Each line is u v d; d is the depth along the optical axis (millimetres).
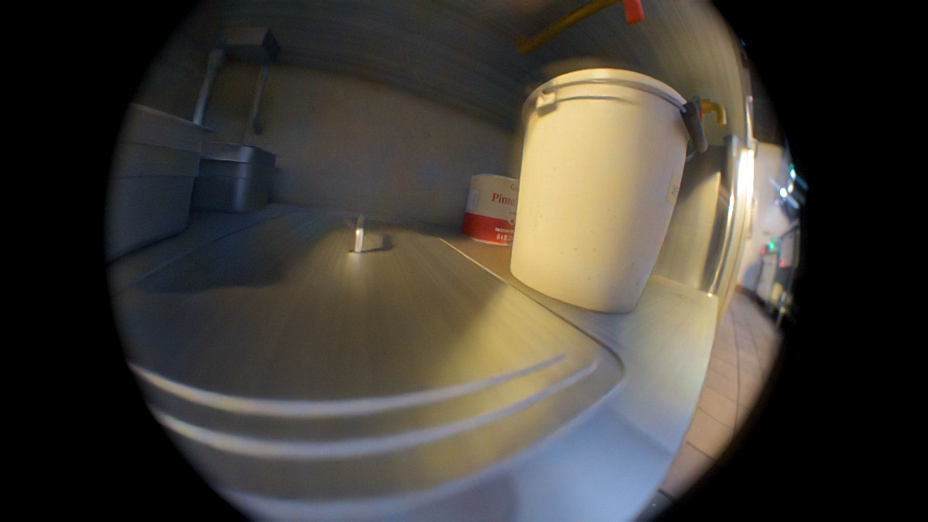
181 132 113
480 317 133
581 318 175
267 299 96
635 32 208
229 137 461
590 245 188
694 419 203
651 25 175
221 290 86
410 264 214
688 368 94
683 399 67
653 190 158
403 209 747
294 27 314
